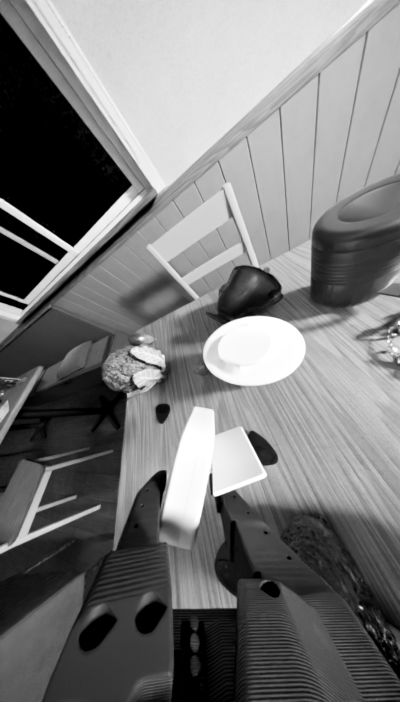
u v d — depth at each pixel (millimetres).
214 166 574
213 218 531
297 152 569
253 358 156
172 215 695
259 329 171
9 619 497
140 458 273
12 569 1160
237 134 513
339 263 156
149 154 531
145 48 380
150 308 1239
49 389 1673
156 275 968
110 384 276
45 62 411
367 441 152
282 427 192
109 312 1219
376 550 123
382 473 139
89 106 459
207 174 591
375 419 157
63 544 1045
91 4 334
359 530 131
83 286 972
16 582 703
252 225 776
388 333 177
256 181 627
